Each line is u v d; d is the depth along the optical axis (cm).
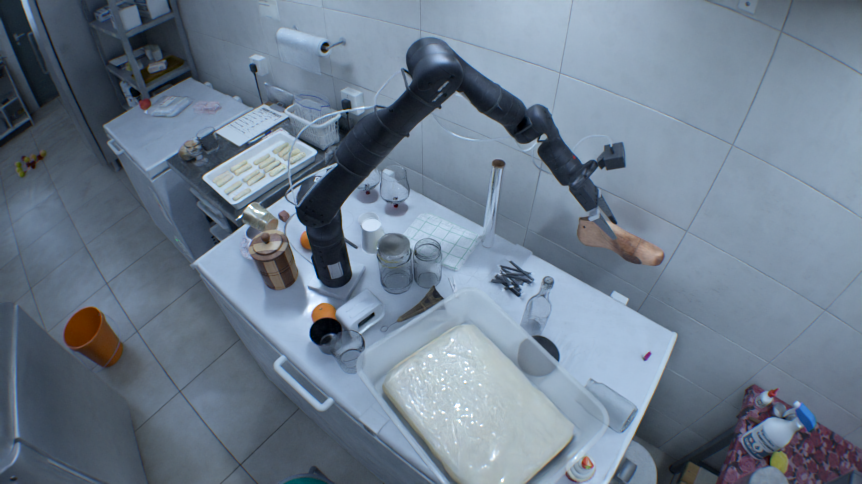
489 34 106.5
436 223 134.5
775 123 72.0
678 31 75.6
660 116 90.0
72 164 321.9
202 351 202.5
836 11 50.3
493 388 94.0
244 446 170.7
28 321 118.3
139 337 206.1
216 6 182.2
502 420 88.8
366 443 112.2
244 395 187.5
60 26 213.2
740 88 73.5
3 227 267.3
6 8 321.4
